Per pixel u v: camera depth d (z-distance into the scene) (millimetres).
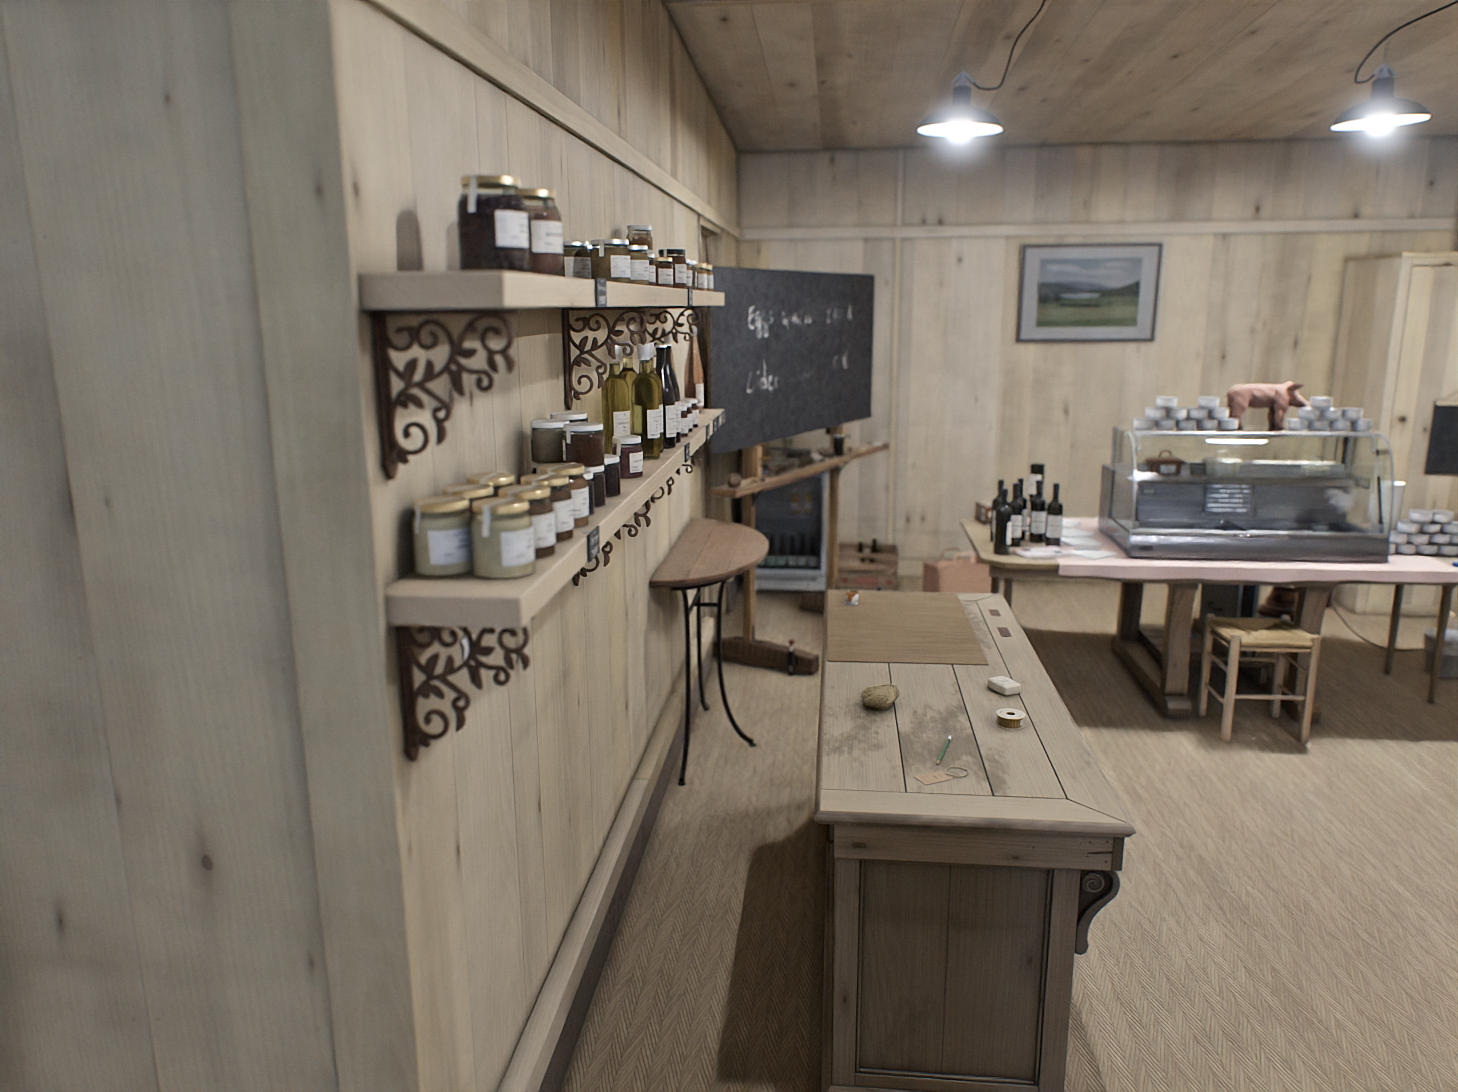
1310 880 3419
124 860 1673
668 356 3119
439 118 1749
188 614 1563
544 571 1646
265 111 1368
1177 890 3366
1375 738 4523
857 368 6247
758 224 6830
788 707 4920
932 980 2316
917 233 6720
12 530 1564
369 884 1611
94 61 1397
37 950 1730
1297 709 4672
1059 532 4890
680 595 4587
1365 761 4298
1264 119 5859
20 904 1713
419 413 1684
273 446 1469
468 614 1517
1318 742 4486
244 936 1680
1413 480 6104
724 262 6120
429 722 1649
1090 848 2183
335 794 1582
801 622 6235
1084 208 6599
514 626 1514
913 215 6716
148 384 1490
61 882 1695
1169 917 3219
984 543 5010
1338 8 3985
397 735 1620
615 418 2746
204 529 1530
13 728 1640
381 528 1551
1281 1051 2641
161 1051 1749
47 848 1683
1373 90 4355
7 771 1659
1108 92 5248
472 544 1613
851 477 7132
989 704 2785
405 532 1637
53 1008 1753
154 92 1397
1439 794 4006
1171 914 3235
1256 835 3709
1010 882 2245
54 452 1529
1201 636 5411
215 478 1510
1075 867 2196
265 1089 1743
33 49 1402
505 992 2188
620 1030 2735
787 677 5316
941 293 6804
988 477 7034
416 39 1649
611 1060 2627
